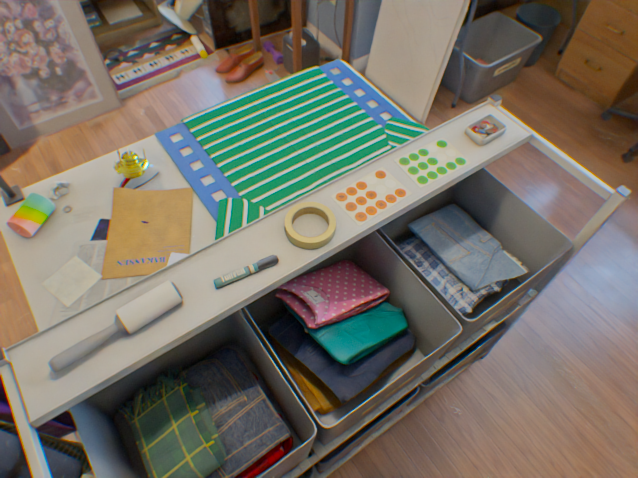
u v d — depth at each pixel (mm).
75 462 852
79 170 1348
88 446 877
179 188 1308
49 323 1076
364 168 1040
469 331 1141
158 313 800
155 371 1111
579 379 1778
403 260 1138
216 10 2676
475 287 1228
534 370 1795
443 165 1049
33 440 708
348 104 1525
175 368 1159
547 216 2229
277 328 1168
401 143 1425
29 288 1126
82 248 1194
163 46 2930
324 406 1121
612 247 2134
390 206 978
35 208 1190
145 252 1185
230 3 2687
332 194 994
